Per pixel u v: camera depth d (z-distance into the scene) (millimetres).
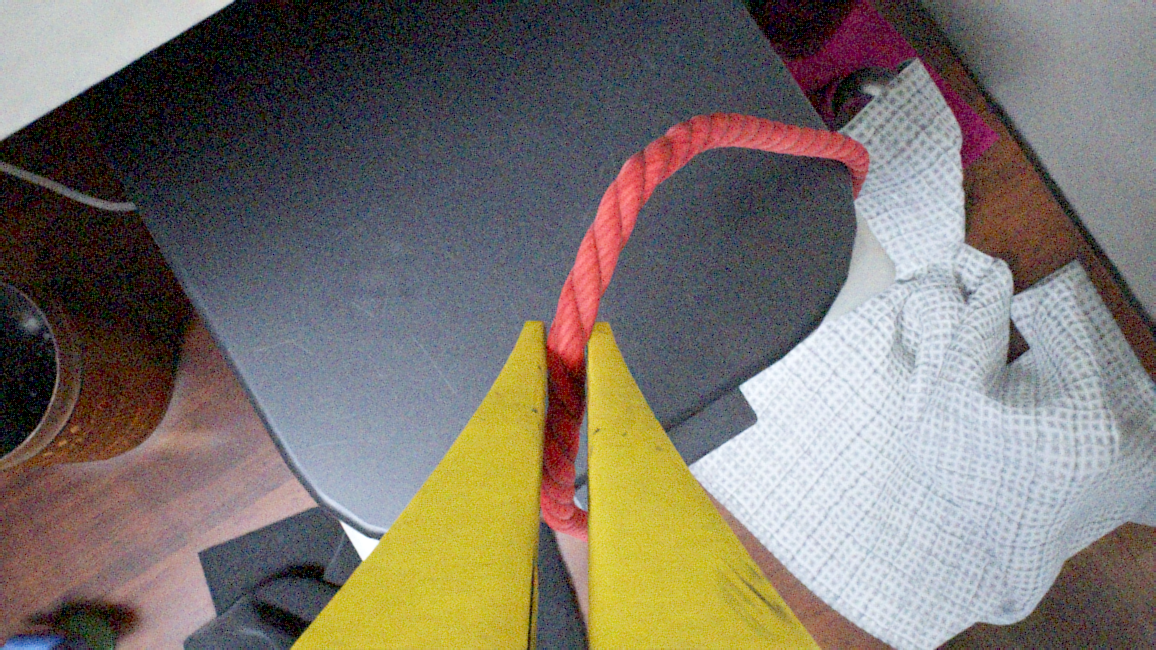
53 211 604
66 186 606
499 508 122
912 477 574
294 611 556
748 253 269
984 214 595
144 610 576
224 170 274
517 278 269
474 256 270
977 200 596
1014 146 600
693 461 269
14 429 570
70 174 607
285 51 278
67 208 604
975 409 508
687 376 265
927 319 558
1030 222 594
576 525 208
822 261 268
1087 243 632
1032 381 526
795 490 575
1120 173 560
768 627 105
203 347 593
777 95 274
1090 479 481
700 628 105
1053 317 528
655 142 171
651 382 265
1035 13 548
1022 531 511
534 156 273
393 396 266
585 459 263
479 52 277
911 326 584
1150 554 1453
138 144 275
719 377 265
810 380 561
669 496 124
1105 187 580
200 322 595
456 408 265
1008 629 1444
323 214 272
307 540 577
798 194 271
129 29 96
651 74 275
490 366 267
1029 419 489
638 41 276
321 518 578
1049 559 530
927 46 608
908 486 573
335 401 266
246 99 276
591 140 273
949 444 525
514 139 274
